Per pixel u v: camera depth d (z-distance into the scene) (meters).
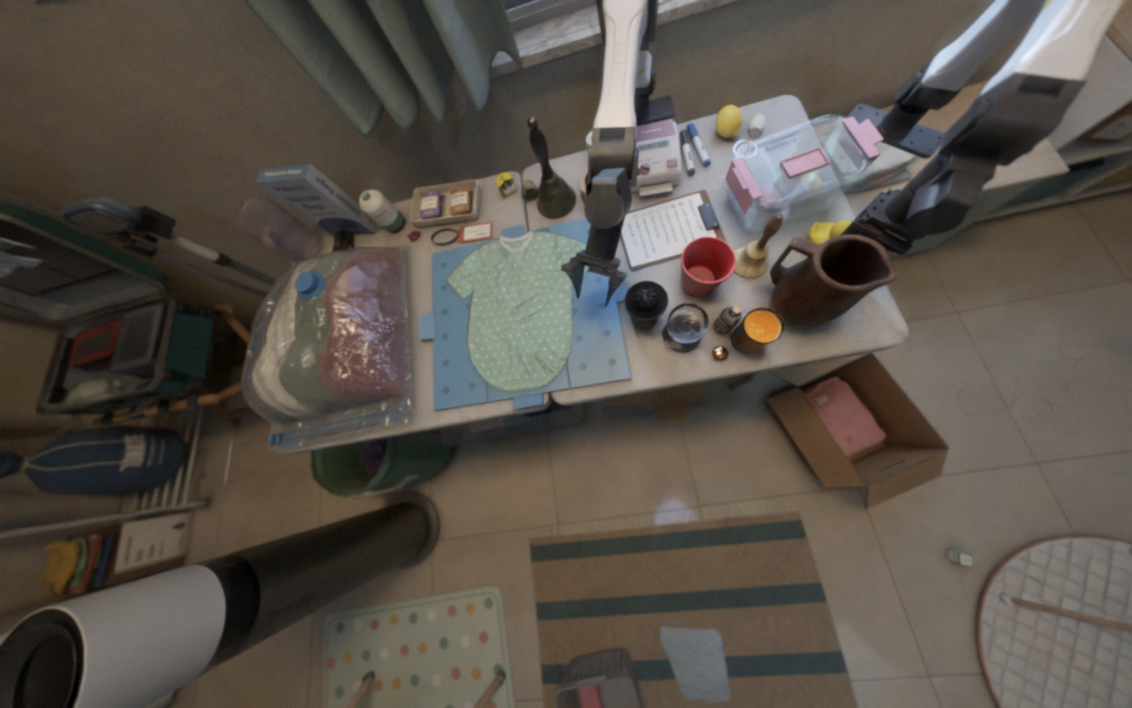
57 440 1.353
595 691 1.119
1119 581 1.002
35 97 0.731
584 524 1.327
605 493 1.344
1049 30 0.354
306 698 1.343
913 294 1.332
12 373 1.442
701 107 1.000
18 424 1.432
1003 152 0.402
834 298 0.528
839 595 1.128
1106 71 0.851
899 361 1.279
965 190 0.410
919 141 0.710
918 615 1.079
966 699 1.010
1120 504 1.062
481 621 1.300
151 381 1.209
